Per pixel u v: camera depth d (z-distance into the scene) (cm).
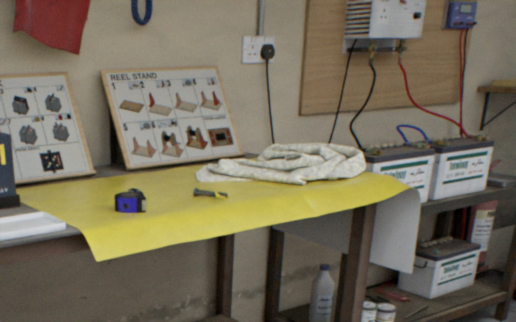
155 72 188.9
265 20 206.2
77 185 162.7
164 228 124.7
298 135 230.5
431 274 256.5
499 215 317.0
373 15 211.2
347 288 173.8
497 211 314.9
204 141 192.2
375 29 213.8
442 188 222.9
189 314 233.3
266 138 223.4
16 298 195.2
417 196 156.4
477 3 255.3
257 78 212.6
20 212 136.0
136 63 188.5
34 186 164.0
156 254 216.4
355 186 151.7
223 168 164.8
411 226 160.7
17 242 113.3
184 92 192.3
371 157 200.7
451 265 259.6
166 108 188.3
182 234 125.4
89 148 190.3
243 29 203.2
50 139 170.0
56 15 165.9
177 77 192.2
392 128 254.7
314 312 237.1
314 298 235.4
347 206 146.0
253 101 215.0
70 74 179.4
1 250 115.8
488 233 286.7
